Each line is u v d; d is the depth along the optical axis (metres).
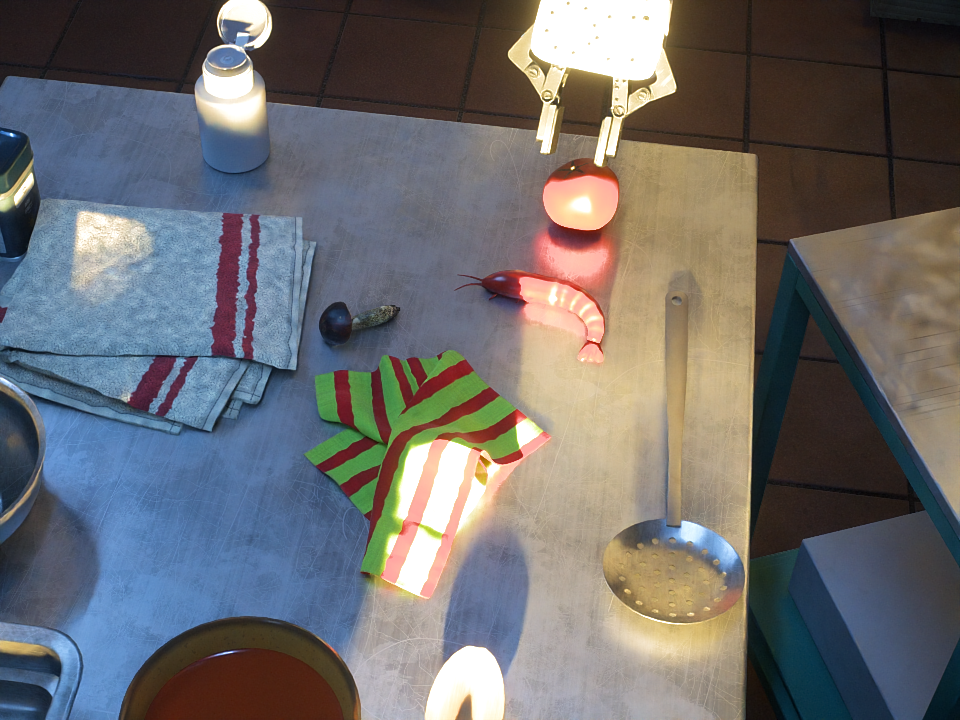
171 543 1.164
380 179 1.432
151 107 1.489
